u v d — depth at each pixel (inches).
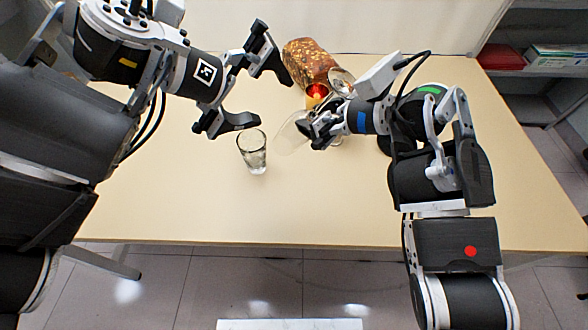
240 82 38.64
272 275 49.93
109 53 8.05
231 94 37.05
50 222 7.69
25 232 7.33
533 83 72.03
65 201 7.76
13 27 62.98
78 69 72.75
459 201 9.66
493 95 36.88
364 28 39.69
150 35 8.59
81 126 7.69
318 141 13.43
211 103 11.65
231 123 13.99
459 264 9.83
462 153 9.61
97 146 7.87
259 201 27.09
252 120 14.67
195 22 39.66
